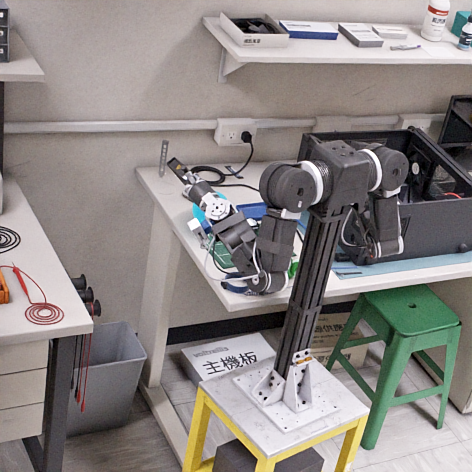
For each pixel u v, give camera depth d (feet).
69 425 9.937
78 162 9.539
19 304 7.781
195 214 9.014
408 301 10.824
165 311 10.116
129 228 10.297
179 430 10.321
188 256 10.925
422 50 10.033
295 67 10.147
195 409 9.033
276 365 8.819
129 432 10.314
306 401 8.918
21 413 8.131
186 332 11.599
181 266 10.960
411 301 10.839
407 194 10.693
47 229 9.814
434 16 10.163
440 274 9.682
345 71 10.503
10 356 7.725
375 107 11.014
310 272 8.135
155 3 8.978
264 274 7.357
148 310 10.342
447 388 11.228
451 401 12.027
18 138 9.093
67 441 10.018
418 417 11.631
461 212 9.731
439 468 11.014
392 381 10.569
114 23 8.897
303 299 8.339
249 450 9.359
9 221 8.630
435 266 9.768
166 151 9.697
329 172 7.512
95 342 10.139
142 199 10.161
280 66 10.047
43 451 9.153
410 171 10.737
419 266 9.691
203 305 11.485
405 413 11.631
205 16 9.299
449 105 11.152
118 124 9.449
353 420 9.023
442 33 10.593
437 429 11.538
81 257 10.215
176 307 11.290
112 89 9.263
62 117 9.182
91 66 9.027
